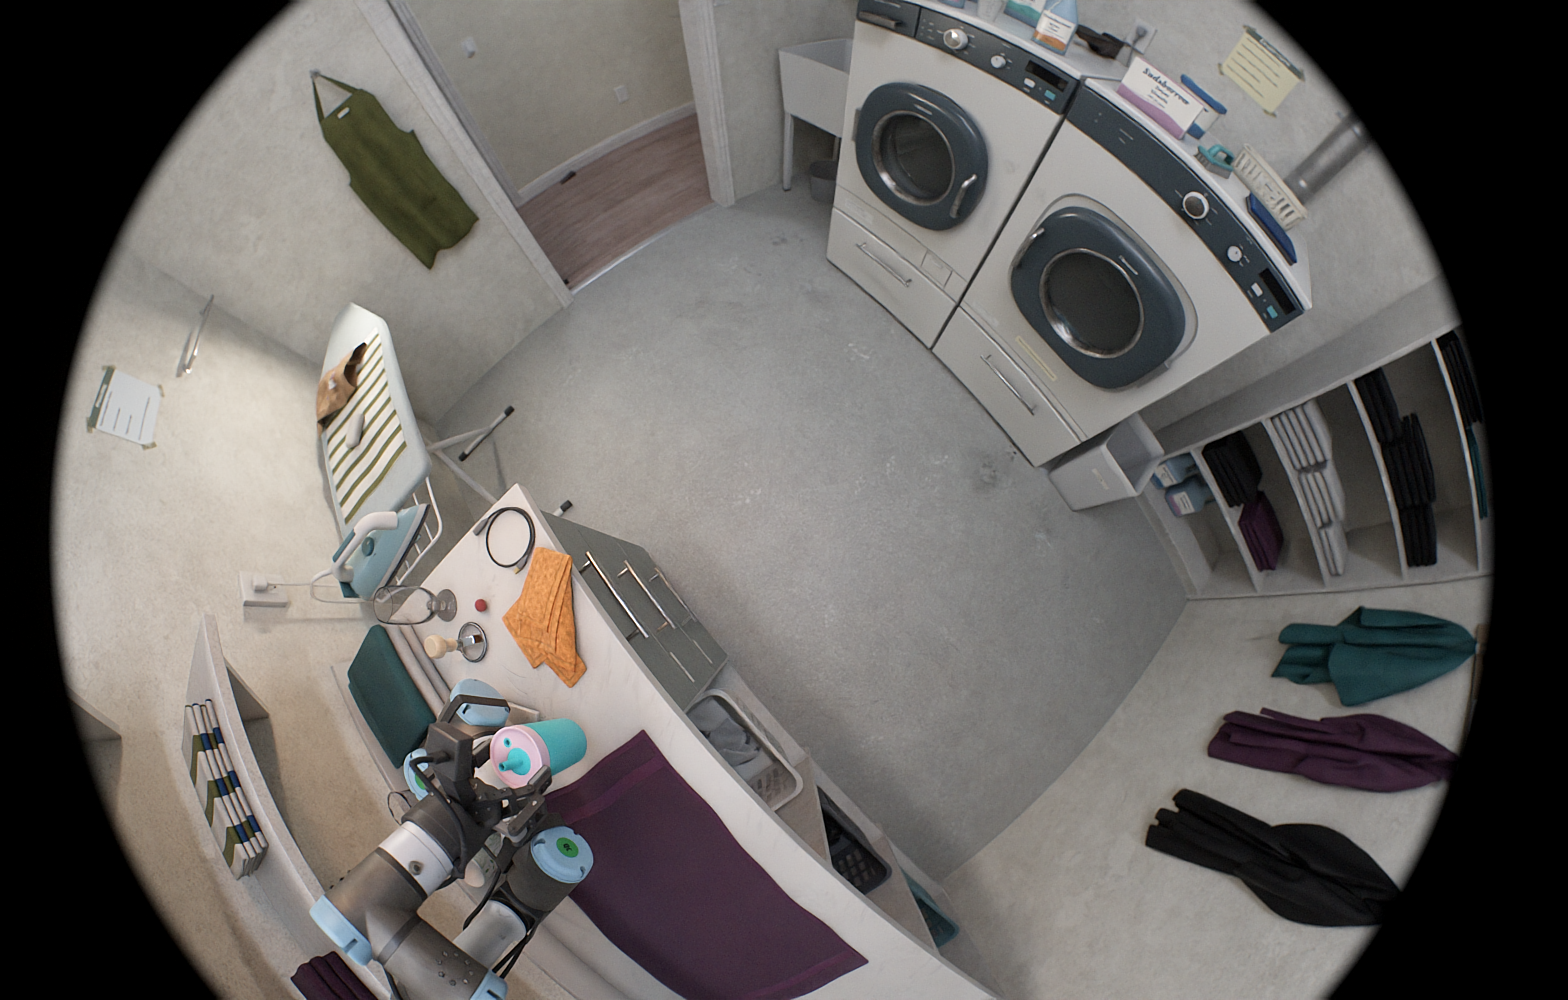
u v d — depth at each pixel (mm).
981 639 1496
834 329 1683
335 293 776
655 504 1588
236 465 445
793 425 1622
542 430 1644
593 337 1704
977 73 524
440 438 1659
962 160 765
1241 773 633
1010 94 520
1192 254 476
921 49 550
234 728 177
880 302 1664
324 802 351
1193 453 1092
